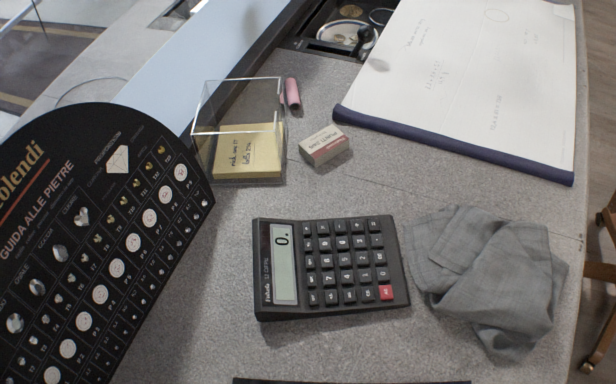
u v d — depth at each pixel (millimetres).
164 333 508
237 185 632
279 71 771
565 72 742
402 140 666
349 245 553
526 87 718
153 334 507
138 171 508
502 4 875
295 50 805
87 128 450
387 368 475
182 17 913
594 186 1837
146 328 512
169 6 934
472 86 722
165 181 542
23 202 390
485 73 741
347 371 476
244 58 757
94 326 457
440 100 704
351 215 595
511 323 462
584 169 621
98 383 456
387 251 548
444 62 760
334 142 646
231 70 750
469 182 617
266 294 502
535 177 616
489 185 612
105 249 472
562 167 616
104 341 467
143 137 512
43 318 404
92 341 454
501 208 589
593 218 1741
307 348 494
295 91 714
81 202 447
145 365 484
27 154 393
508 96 706
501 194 602
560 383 445
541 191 602
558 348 470
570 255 540
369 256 544
